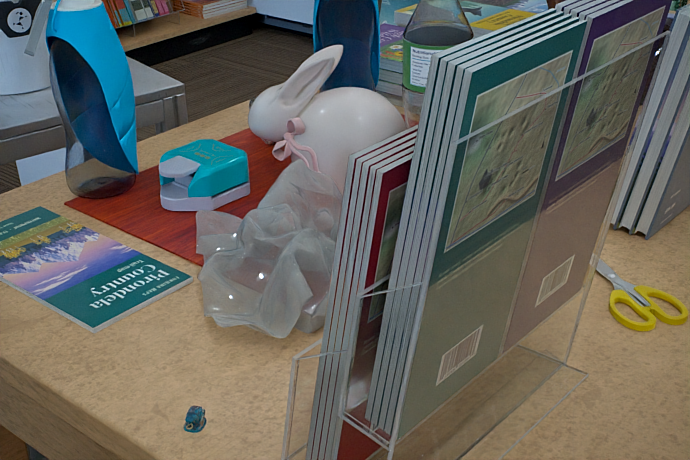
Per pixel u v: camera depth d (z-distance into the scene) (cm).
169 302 84.5
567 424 68.7
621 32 54.3
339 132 98.8
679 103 85.0
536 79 48.5
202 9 420.6
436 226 46.8
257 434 68.4
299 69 98.8
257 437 68.1
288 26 446.7
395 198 51.0
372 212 50.4
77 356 77.5
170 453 66.8
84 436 83.9
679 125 86.1
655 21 57.6
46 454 90.8
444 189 45.6
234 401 71.8
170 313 82.9
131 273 88.1
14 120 141.2
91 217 99.6
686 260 89.1
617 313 80.3
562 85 51.2
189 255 91.4
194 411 68.6
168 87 153.0
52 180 108.1
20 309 84.0
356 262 52.7
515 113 47.8
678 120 85.8
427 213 48.0
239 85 382.9
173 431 68.9
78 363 76.6
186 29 411.7
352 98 99.5
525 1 150.9
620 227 95.2
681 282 85.7
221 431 68.8
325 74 98.9
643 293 83.0
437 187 46.9
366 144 98.7
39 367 76.2
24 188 106.3
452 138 45.3
